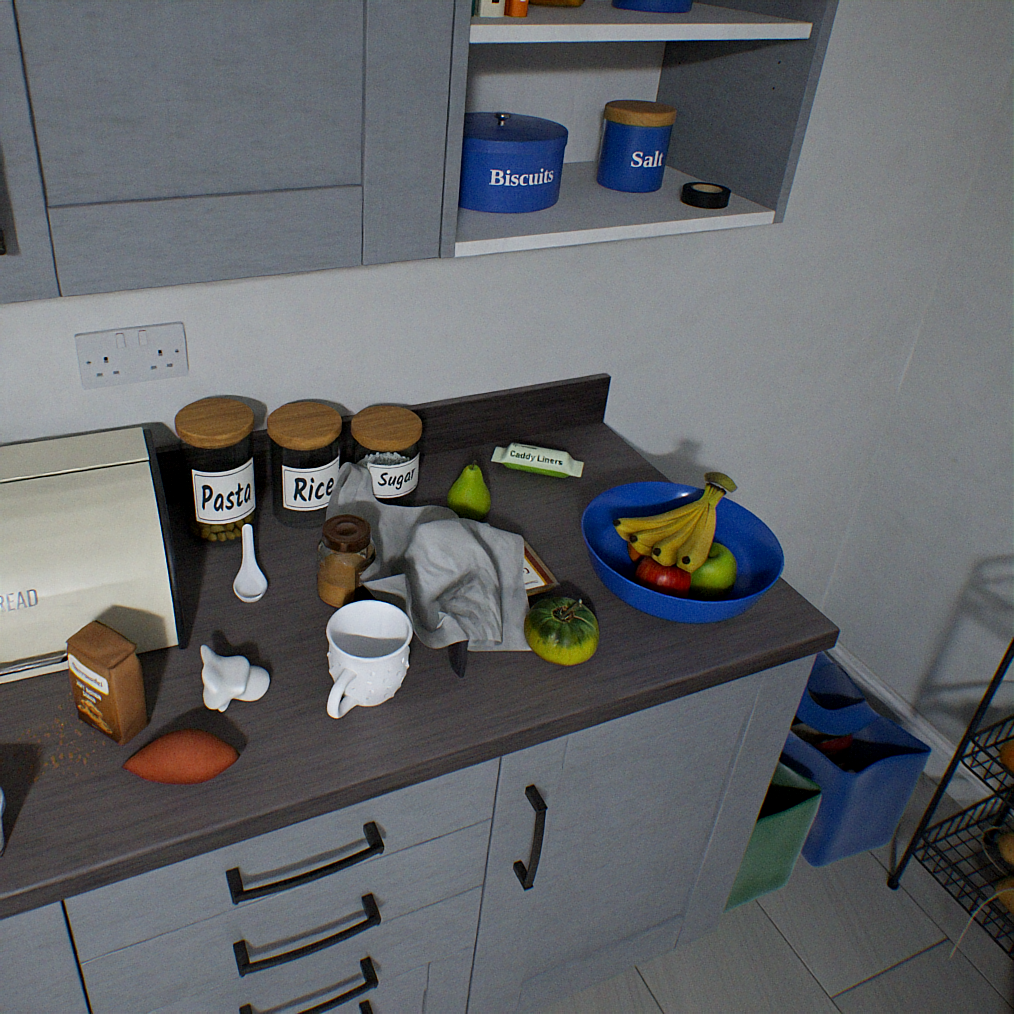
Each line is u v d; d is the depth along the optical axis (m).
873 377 1.974
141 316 1.267
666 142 1.221
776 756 1.376
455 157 0.979
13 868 0.880
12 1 0.764
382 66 0.901
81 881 0.887
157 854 0.911
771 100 1.172
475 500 1.363
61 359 1.252
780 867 1.786
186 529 1.356
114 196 0.872
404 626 1.071
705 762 1.321
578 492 1.486
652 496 1.364
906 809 2.021
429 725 1.054
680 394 1.764
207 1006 1.109
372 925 1.100
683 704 1.201
